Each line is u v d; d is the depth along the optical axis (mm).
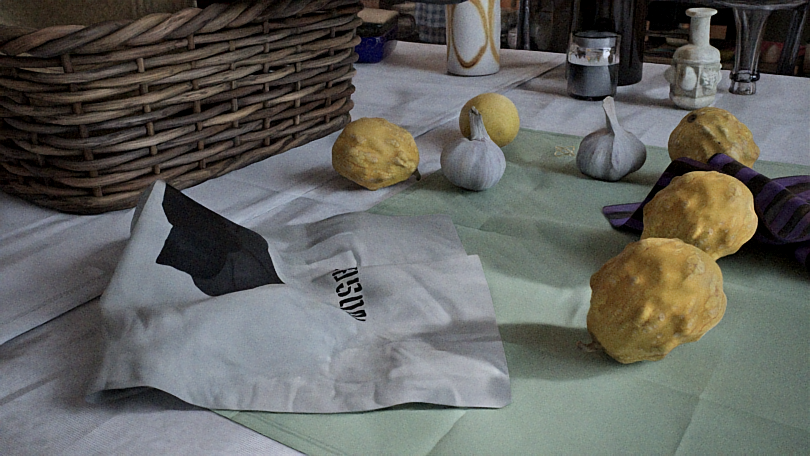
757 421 391
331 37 814
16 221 658
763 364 436
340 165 679
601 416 398
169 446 386
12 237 627
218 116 720
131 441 390
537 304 505
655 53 2519
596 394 415
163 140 671
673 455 369
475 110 664
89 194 661
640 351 423
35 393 429
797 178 631
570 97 988
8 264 580
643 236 536
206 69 685
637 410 401
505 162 691
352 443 383
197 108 696
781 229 558
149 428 399
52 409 416
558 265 555
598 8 998
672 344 411
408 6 3396
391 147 674
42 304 517
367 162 670
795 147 785
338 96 857
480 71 1100
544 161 763
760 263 550
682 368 435
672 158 667
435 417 400
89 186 647
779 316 479
